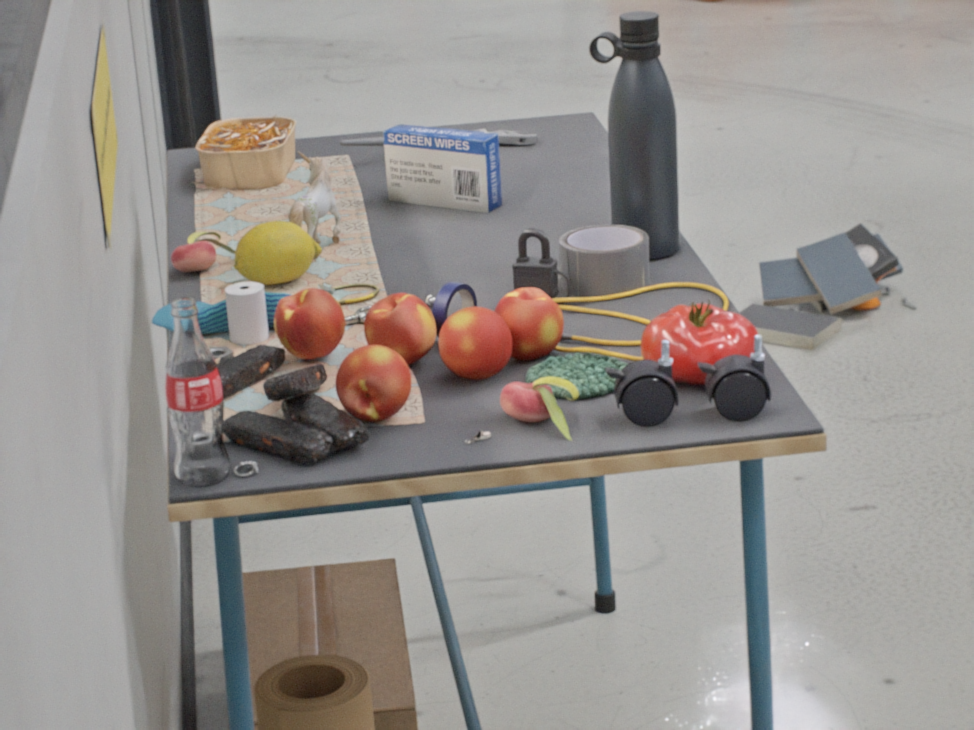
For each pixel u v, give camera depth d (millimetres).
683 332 2129
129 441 2355
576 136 3031
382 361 2081
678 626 3272
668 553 3499
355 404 2087
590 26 7033
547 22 7122
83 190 2036
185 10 4811
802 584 3375
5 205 1513
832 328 4346
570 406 2128
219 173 2867
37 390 1409
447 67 6624
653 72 2453
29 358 1379
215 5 7661
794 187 5293
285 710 2396
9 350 1269
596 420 2092
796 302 4472
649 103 2453
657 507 3661
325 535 3631
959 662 3126
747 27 6899
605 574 3301
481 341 2164
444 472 2008
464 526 3633
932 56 6421
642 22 2432
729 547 3507
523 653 3221
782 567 3432
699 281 2445
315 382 2153
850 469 3760
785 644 3203
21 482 1261
